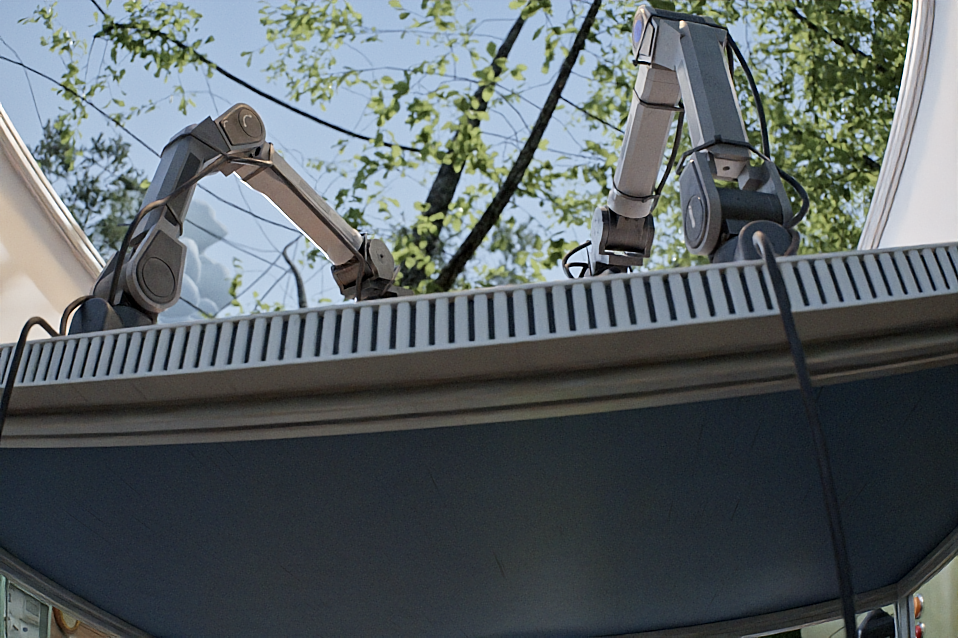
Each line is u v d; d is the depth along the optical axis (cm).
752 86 73.6
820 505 80.9
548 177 504.6
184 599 111.0
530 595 104.4
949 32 90.4
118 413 54.6
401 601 106.3
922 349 47.3
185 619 123.4
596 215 100.7
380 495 73.5
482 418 53.1
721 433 64.2
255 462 67.6
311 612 113.1
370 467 68.2
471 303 50.6
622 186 94.7
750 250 56.8
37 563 103.1
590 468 69.0
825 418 62.9
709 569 98.3
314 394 53.9
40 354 54.5
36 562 102.7
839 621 253.6
